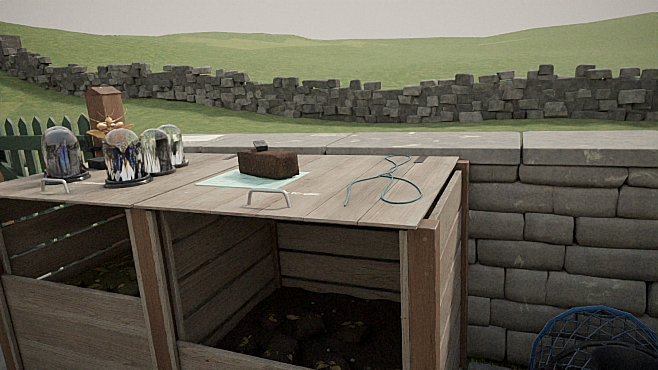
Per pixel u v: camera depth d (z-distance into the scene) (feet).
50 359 5.361
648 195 4.687
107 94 7.330
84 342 5.015
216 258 5.194
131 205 4.058
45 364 5.429
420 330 3.283
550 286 5.297
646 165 4.589
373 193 3.891
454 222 4.639
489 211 5.364
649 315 5.002
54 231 6.080
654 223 4.724
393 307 5.751
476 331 5.785
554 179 4.988
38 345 5.387
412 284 3.218
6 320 5.419
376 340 5.084
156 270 4.198
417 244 3.128
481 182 5.330
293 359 4.644
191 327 4.808
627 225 4.826
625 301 5.016
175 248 4.535
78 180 5.198
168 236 4.261
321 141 6.448
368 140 6.262
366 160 5.354
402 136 6.433
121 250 7.138
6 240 5.505
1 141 8.309
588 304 5.180
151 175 5.176
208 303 5.066
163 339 4.397
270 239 6.320
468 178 5.156
